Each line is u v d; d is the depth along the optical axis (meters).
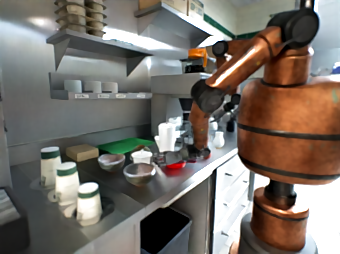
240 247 0.857
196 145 0.787
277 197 0.753
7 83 0.918
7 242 0.406
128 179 0.709
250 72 0.586
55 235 0.486
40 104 1.037
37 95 1.022
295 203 0.752
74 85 1.007
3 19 0.883
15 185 0.743
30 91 0.995
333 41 4.975
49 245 0.454
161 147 1.068
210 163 0.999
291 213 0.703
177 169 0.915
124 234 0.628
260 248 0.739
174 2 1.428
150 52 1.279
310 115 0.568
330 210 2.052
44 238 0.475
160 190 0.716
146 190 0.715
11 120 0.946
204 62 1.259
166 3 1.364
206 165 0.970
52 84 1.047
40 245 0.453
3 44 0.892
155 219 1.305
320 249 1.533
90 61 1.234
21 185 0.743
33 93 1.006
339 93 0.554
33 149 1.000
